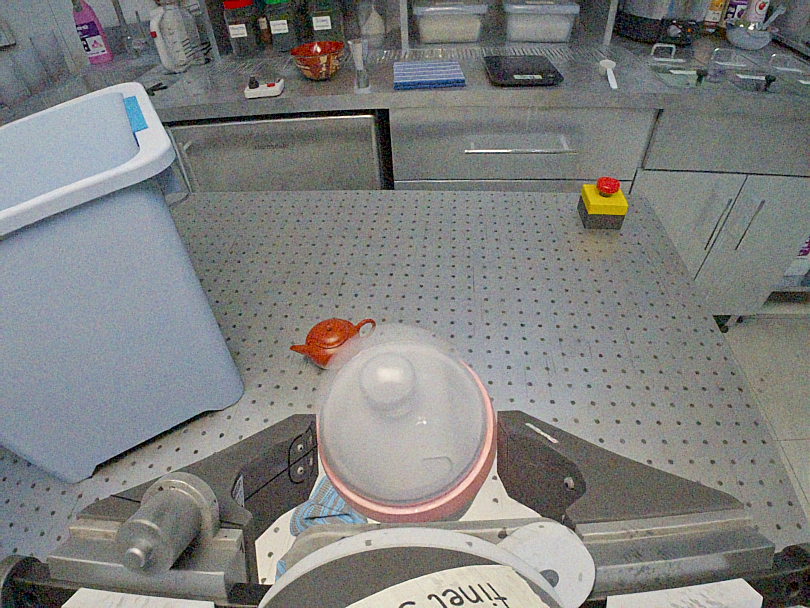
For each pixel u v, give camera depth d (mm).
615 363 556
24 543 416
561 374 550
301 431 147
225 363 499
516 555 64
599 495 98
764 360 1362
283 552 414
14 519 436
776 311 1514
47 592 75
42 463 423
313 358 552
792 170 971
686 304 623
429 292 672
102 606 70
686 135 943
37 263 309
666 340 578
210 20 1164
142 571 72
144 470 481
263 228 824
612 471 110
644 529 83
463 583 51
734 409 493
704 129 928
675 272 675
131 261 355
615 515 89
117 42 1461
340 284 697
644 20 1119
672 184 1034
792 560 77
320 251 762
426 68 977
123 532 71
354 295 679
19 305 318
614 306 629
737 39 1130
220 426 521
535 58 1006
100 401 421
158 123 365
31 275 311
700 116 908
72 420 414
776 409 1227
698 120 915
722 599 69
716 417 488
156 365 436
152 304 391
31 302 323
